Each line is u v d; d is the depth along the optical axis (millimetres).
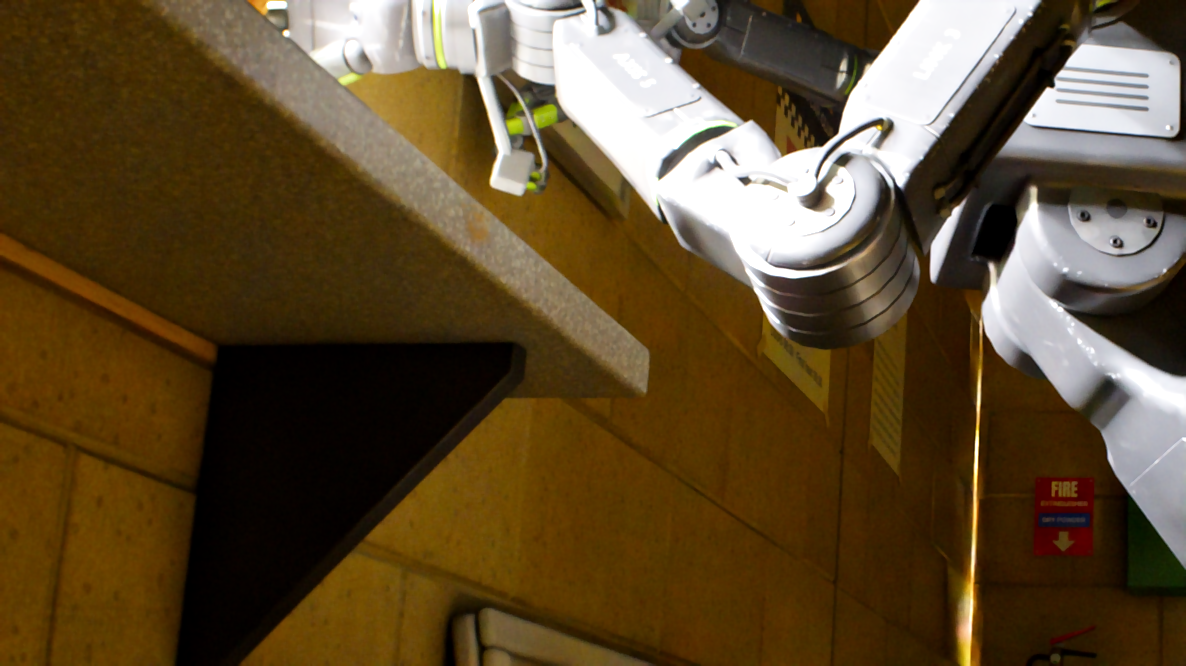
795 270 950
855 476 3185
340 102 845
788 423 2719
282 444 1162
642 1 1652
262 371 1178
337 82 843
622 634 1988
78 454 1040
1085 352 1233
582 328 1165
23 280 989
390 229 946
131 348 1092
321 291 1060
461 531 1574
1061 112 1175
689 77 1081
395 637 1455
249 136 822
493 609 1540
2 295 970
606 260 1940
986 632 4488
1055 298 1221
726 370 2393
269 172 867
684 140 1021
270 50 781
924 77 1018
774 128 2638
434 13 1113
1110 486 4532
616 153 1073
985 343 4674
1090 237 1180
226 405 1176
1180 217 1193
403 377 1161
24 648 986
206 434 1176
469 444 1592
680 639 2192
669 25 1591
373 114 879
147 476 1109
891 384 3499
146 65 745
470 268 1007
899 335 3581
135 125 811
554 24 1117
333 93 838
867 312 983
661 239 2126
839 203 957
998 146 1039
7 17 701
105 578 1064
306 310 1100
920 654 3812
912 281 1004
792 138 2736
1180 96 1191
